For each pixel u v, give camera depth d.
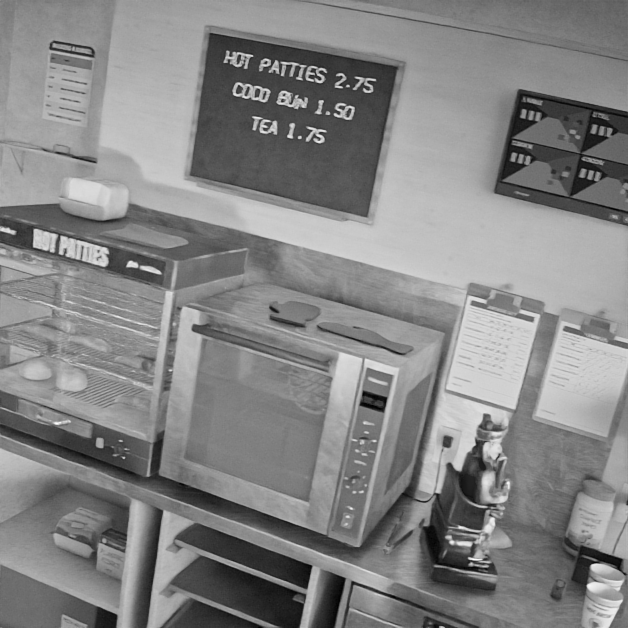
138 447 2.503
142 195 2.968
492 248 2.600
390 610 2.312
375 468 2.247
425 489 2.866
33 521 3.092
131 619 2.747
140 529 2.628
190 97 2.819
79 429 2.559
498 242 2.589
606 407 2.581
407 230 2.678
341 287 2.797
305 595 2.494
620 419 2.589
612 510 2.598
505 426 2.277
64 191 2.644
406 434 2.500
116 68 2.885
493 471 2.308
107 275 2.399
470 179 2.572
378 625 2.336
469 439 2.771
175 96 2.836
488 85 2.487
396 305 2.747
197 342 2.339
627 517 2.570
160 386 2.429
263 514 2.481
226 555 2.614
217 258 2.536
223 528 2.420
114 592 2.780
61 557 2.909
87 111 5.748
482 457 2.254
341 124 2.656
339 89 2.631
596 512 2.563
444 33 2.493
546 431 2.676
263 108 2.731
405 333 2.528
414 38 2.526
